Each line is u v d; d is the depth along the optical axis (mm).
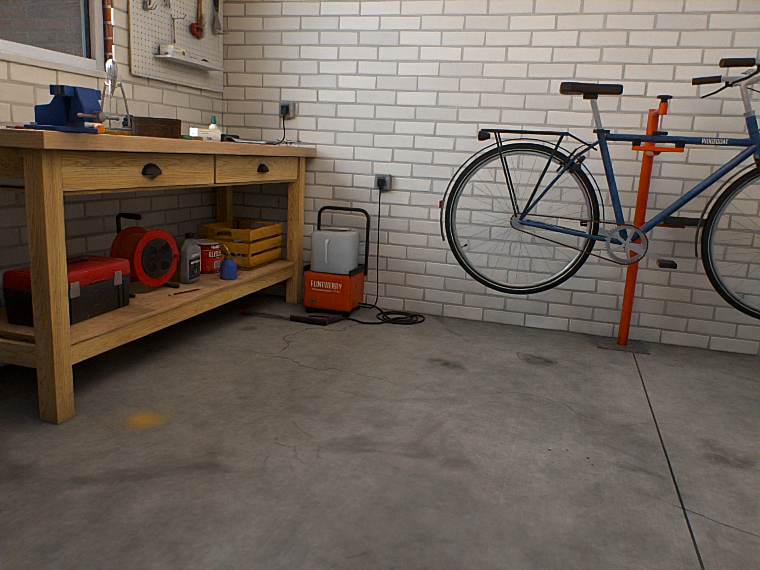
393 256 3476
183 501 1536
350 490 1628
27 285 2017
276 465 1736
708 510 1626
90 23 2687
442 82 3226
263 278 3177
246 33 3483
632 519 1565
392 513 1534
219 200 3583
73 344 1965
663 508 1624
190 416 2018
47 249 1797
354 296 3352
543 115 3114
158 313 2369
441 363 2672
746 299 3005
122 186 2083
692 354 3004
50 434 1844
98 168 1969
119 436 1855
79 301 2117
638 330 3175
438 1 3157
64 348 1900
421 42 3218
